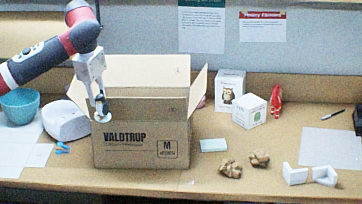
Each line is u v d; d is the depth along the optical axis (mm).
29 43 2934
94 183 2657
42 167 2761
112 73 2897
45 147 2895
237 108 2993
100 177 2692
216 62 3182
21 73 2108
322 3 2978
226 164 2650
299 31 3055
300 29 3049
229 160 2670
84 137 2965
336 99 3154
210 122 3046
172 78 2874
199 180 2655
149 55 2903
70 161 2800
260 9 3031
